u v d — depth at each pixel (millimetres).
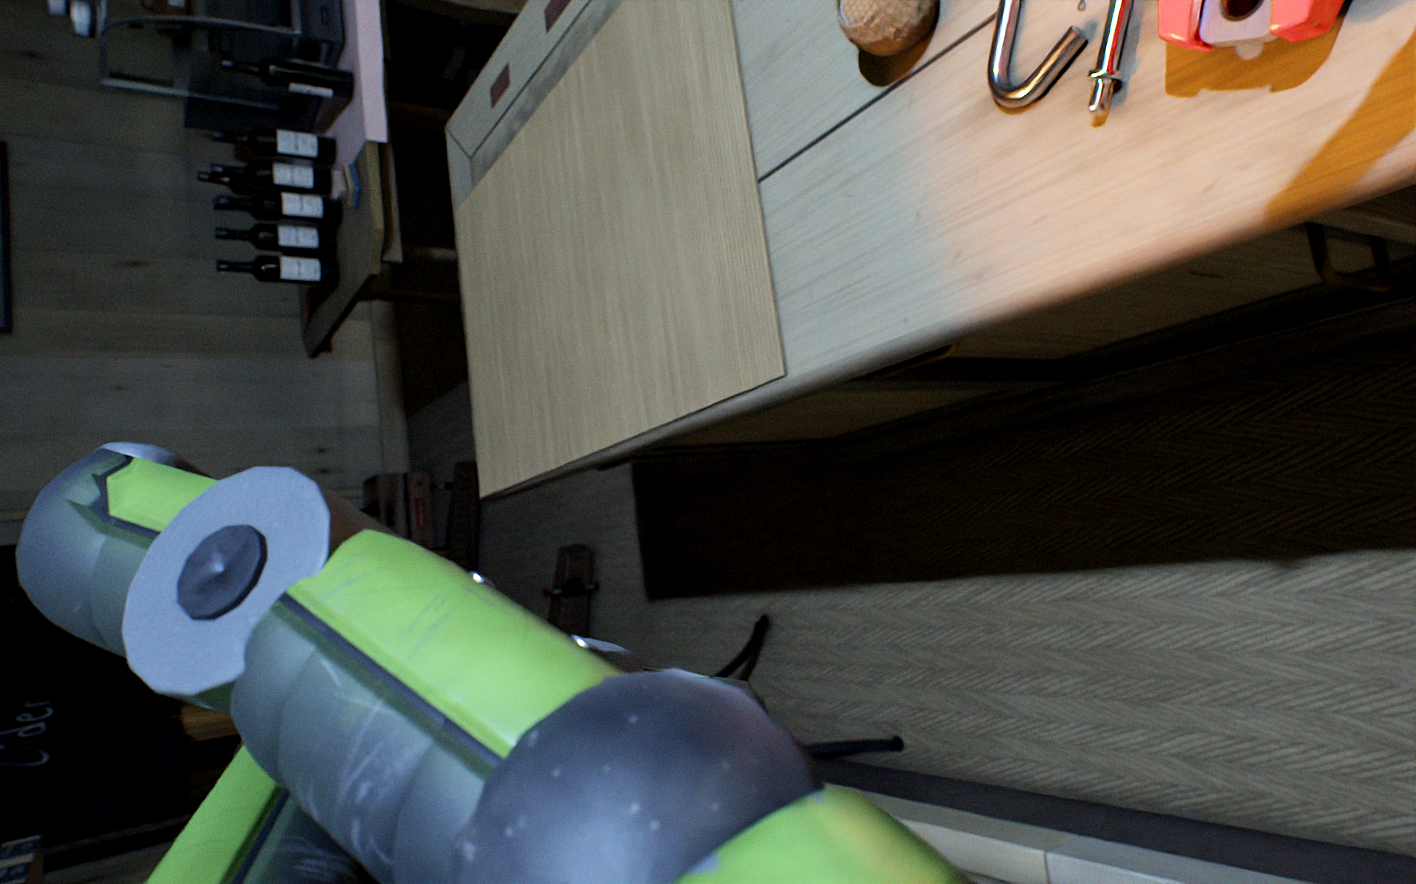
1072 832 1335
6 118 3951
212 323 4257
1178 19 450
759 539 2182
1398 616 1106
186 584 62
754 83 812
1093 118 539
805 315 765
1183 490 1321
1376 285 753
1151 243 512
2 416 3755
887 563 1827
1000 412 1465
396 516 4211
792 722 2100
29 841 1305
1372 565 1127
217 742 3813
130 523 69
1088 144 543
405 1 2567
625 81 996
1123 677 1410
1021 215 584
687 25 890
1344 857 1124
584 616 2929
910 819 1415
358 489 4472
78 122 4101
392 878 52
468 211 1426
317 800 54
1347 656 1153
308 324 2975
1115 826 1336
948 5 627
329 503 63
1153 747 1373
